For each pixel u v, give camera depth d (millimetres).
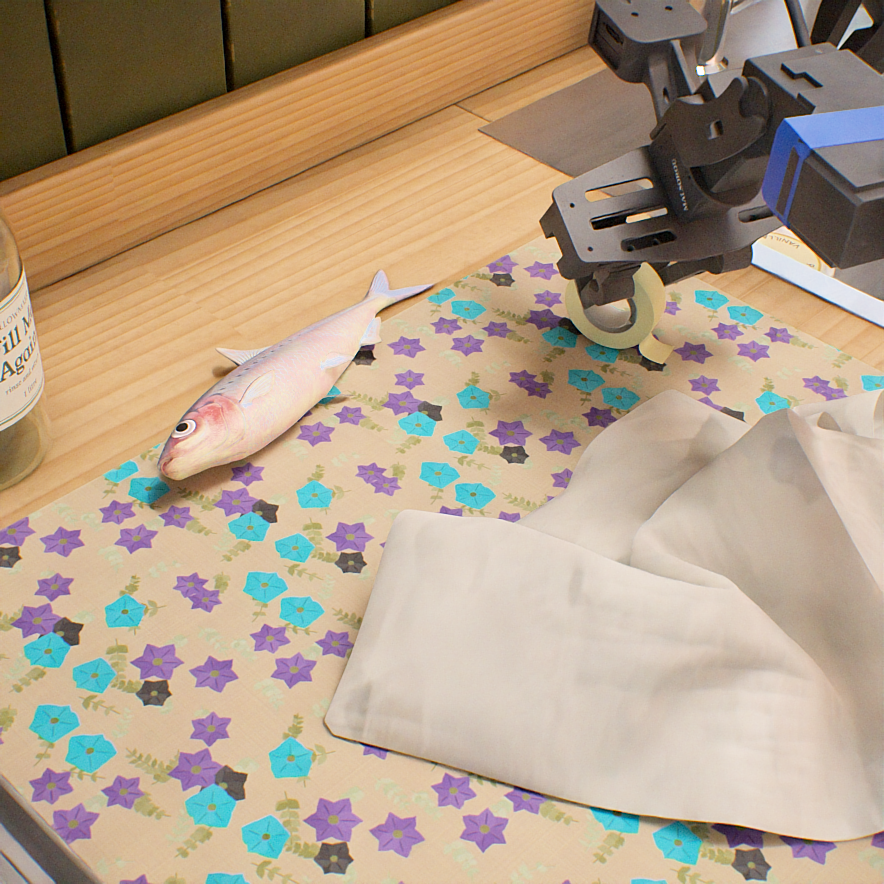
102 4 849
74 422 795
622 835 601
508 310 885
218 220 957
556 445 790
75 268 900
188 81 923
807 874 590
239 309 881
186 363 838
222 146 940
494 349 855
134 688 653
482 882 583
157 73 902
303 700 650
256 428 749
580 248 722
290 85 958
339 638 679
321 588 703
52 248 880
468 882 582
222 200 963
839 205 578
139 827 598
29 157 863
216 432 736
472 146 1042
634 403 819
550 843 597
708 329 876
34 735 632
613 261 725
